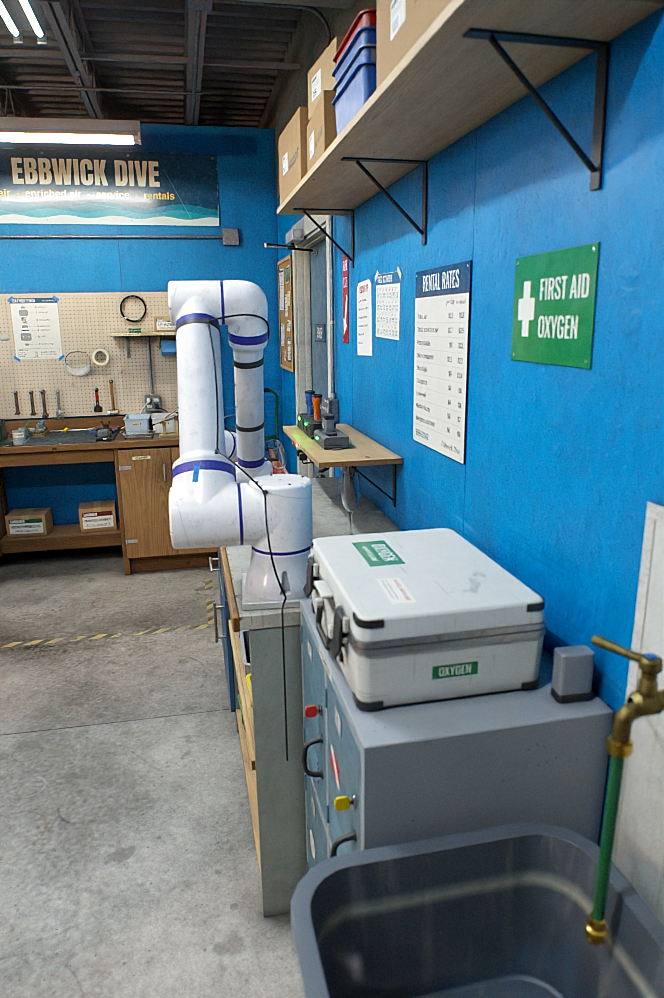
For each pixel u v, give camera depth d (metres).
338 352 3.099
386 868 1.045
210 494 1.652
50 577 4.479
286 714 1.698
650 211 0.997
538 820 1.186
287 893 1.876
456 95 1.317
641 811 1.101
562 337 1.252
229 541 1.677
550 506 1.342
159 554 4.494
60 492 4.849
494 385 1.553
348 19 2.565
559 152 1.223
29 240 4.421
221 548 2.149
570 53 1.104
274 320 4.872
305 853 1.856
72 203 4.417
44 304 4.508
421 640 1.152
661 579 1.024
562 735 1.151
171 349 4.603
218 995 1.651
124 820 2.260
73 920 1.868
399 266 2.165
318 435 2.494
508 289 1.455
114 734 2.745
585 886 1.048
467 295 1.650
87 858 2.094
